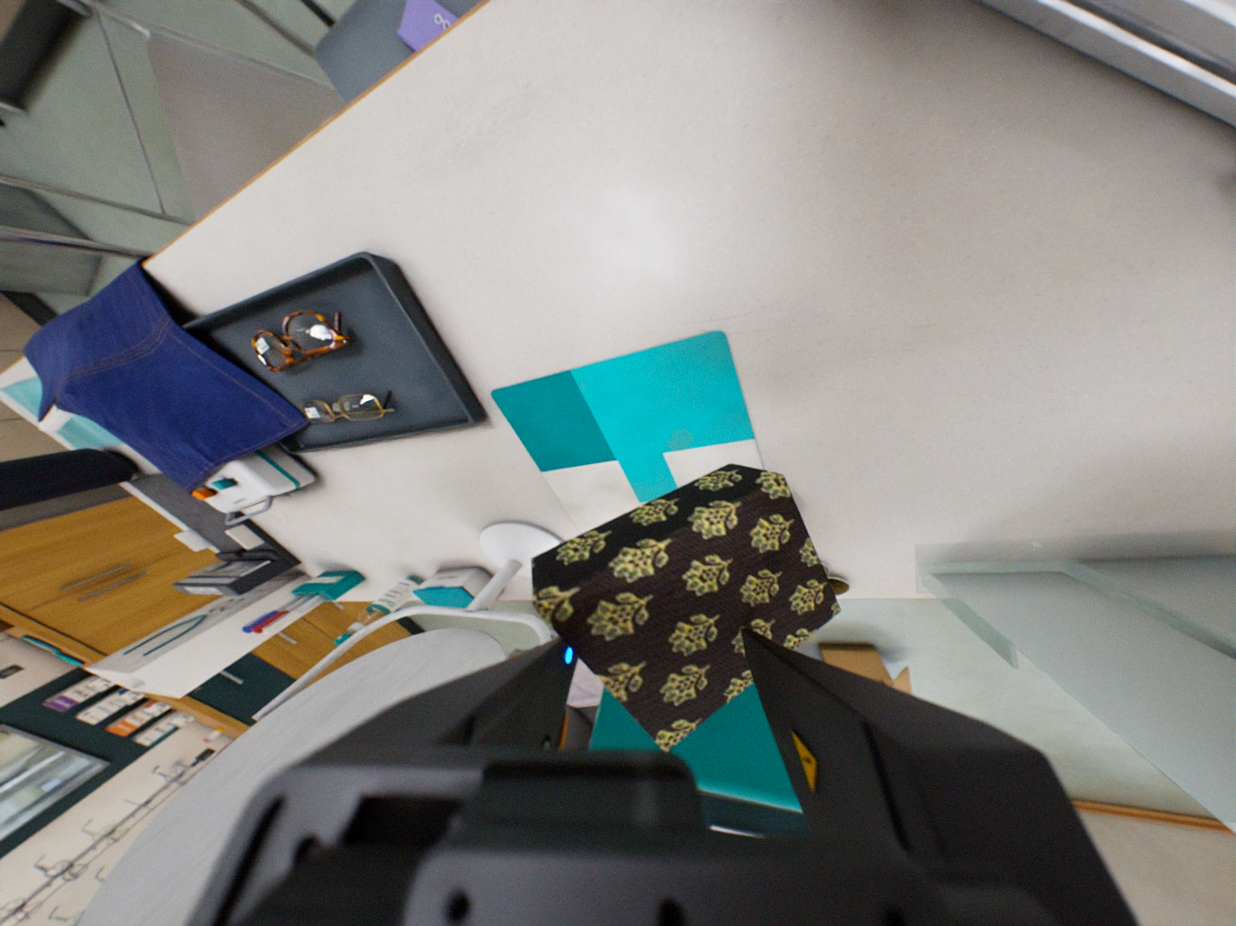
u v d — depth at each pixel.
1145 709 0.164
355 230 0.243
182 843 0.165
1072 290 0.182
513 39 0.173
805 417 0.251
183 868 0.156
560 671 0.091
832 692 0.061
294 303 0.280
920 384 0.223
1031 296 0.187
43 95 0.898
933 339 0.207
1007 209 0.170
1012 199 0.168
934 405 0.228
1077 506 0.246
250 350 0.319
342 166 0.221
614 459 0.308
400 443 0.356
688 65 0.165
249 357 0.324
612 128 0.184
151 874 0.155
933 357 0.213
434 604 0.453
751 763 0.488
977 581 0.276
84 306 0.329
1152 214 0.161
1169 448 0.214
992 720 1.578
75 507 1.451
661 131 0.180
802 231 0.192
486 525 0.405
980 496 0.257
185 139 0.727
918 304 0.199
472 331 0.268
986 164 0.163
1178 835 1.633
